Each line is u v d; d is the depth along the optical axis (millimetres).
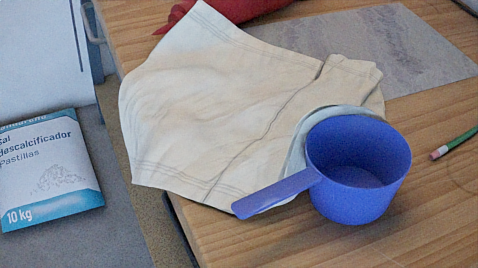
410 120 537
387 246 412
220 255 408
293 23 689
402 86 583
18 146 1671
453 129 526
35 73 1810
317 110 432
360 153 473
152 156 497
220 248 413
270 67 604
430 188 461
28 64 1777
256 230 427
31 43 1733
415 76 599
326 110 428
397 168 441
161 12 712
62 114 1827
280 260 404
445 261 397
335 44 650
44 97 1885
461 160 489
